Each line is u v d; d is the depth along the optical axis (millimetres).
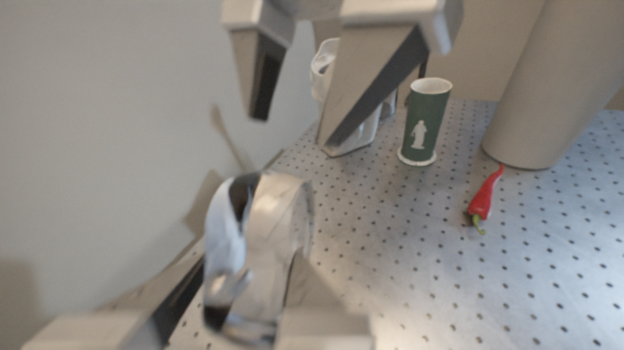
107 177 406
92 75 360
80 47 342
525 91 339
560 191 357
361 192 415
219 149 615
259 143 758
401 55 58
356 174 452
